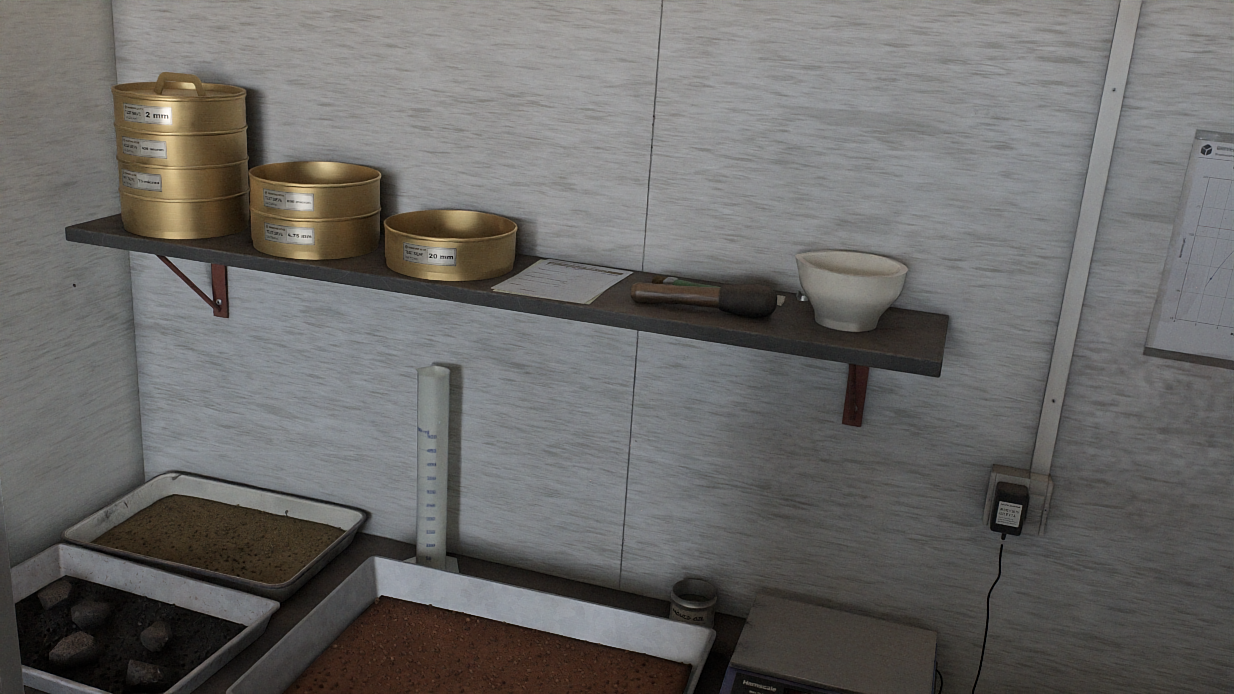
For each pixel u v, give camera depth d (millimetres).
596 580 2017
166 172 1796
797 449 1832
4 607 530
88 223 1893
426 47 1838
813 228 1726
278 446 2152
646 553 1971
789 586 1904
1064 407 1684
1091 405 1672
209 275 2092
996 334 1686
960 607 1821
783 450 1840
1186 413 1634
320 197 1736
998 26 1570
